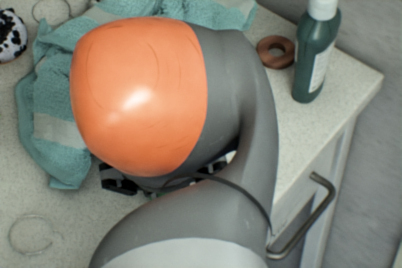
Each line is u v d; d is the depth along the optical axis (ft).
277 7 4.737
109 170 3.714
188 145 2.913
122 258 2.558
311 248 5.600
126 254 2.556
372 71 4.512
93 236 4.047
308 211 5.622
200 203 2.616
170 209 2.598
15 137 4.322
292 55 4.523
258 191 2.744
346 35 4.559
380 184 5.068
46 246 4.023
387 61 4.496
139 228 2.581
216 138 2.947
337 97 4.431
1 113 4.395
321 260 5.757
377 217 5.253
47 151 4.174
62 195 4.157
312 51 4.127
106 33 2.895
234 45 2.976
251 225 2.665
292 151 4.272
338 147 4.891
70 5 4.746
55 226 4.074
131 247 2.558
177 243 2.530
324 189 5.178
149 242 2.545
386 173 4.985
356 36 4.523
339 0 4.450
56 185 4.153
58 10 4.729
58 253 4.005
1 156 4.268
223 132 2.949
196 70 2.898
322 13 4.033
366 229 5.380
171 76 2.858
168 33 2.922
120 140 2.859
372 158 4.981
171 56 2.880
